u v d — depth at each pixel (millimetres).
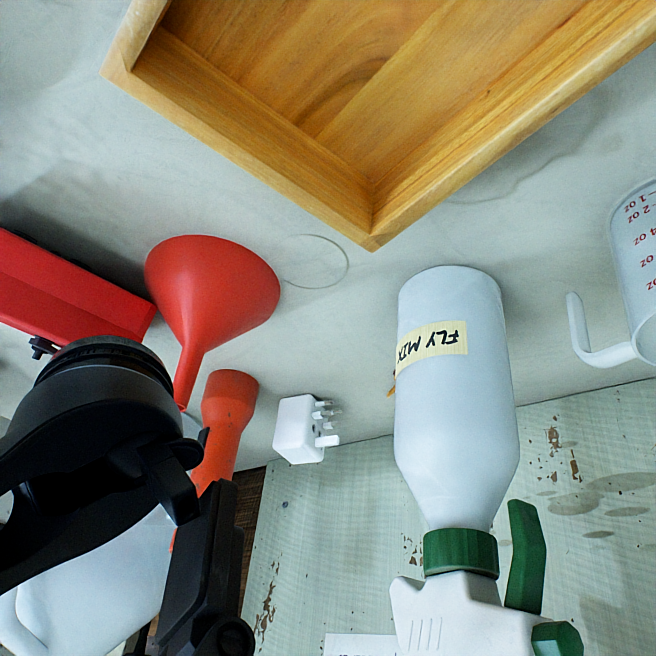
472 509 285
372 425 568
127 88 229
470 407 300
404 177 281
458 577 267
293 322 437
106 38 266
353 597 501
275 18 240
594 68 204
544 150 292
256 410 566
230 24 245
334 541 546
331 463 604
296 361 483
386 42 244
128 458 170
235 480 713
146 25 207
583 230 333
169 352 491
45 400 160
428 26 237
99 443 162
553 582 411
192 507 160
